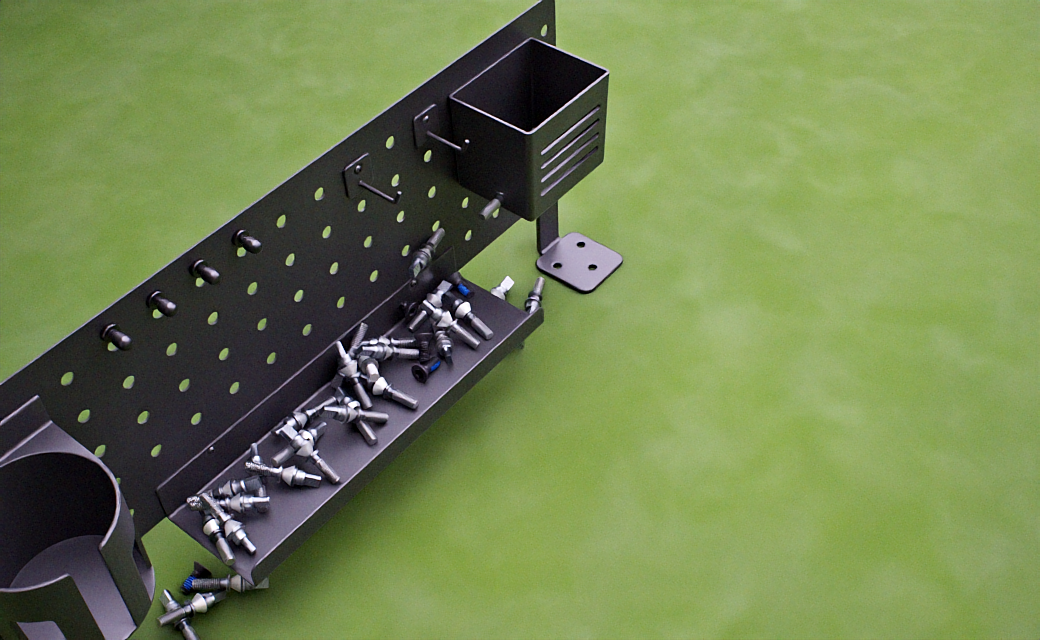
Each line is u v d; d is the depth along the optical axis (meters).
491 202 0.696
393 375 0.708
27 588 0.488
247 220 0.595
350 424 0.684
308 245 0.640
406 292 0.728
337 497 0.637
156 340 0.582
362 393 0.687
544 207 0.700
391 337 0.711
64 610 0.504
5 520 0.546
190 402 0.621
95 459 0.532
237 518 0.643
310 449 0.653
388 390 0.690
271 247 0.618
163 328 0.582
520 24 0.701
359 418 0.669
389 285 0.713
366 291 0.698
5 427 0.528
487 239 0.776
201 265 0.580
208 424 0.640
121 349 0.548
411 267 0.704
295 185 0.611
